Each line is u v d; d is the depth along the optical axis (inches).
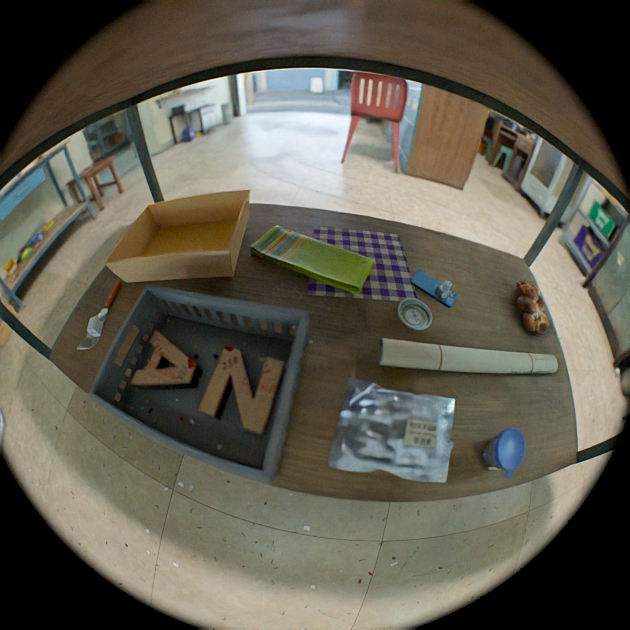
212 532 15.34
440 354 18.23
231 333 21.21
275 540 15.49
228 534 15.46
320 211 34.33
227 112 121.92
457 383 18.09
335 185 58.26
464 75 9.81
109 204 61.16
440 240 31.02
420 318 22.16
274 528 16.44
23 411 17.26
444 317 22.62
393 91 47.32
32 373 22.52
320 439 15.84
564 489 11.40
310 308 23.28
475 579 7.96
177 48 6.14
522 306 21.80
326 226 31.84
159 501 16.57
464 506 15.98
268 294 24.33
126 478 17.35
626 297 18.90
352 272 25.52
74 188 51.65
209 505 17.41
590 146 5.02
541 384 16.64
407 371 19.13
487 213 56.11
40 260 44.75
